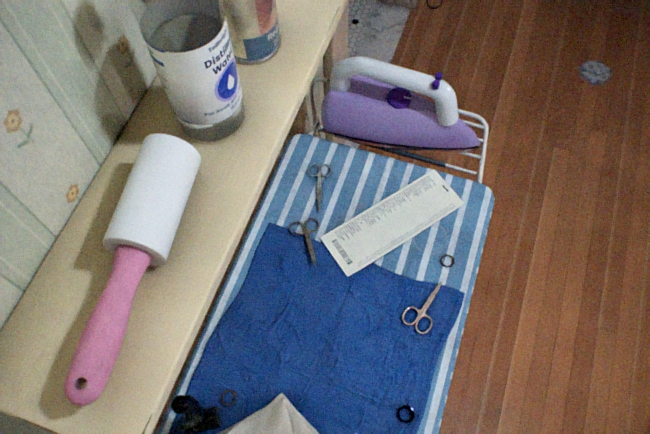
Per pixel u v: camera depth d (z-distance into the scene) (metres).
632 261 1.817
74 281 0.478
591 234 1.861
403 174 0.953
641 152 2.000
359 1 2.343
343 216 0.919
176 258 0.486
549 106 2.094
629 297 1.764
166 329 0.458
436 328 0.835
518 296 1.769
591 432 1.590
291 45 0.592
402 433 0.771
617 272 1.801
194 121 0.507
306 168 0.961
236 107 0.517
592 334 1.714
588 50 2.212
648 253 1.829
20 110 0.414
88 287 0.475
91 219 0.504
